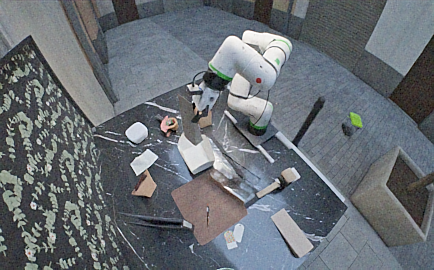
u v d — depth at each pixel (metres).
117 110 2.510
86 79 1.581
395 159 1.324
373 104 2.734
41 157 0.458
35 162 0.412
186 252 0.719
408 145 2.072
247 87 0.982
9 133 0.314
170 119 1.196
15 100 0.375
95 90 1.824
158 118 1.215
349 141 2.141
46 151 0.505
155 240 0.746
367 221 1.418
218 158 1.061
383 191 1.155
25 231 0.243
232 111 1.317
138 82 2.986
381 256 1.132
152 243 0.735
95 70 2.053
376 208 1.269
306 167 1.014
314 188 0.923
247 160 1.053
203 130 1.199
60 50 1.013
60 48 1.018
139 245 0.722
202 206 0.870
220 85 0.565
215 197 0.903
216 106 1.351
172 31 4.816
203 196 0.906
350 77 3.326
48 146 0.532
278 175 0.986
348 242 1.312
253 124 1.078
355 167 1.871
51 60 0.828
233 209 0.861
